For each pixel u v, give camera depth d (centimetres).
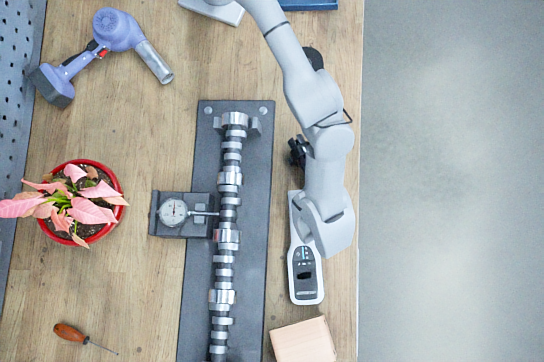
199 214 102.8
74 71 116.6
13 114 112.8
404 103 201.7
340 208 90.9
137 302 109.4
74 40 123.6
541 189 188.8
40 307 112.2
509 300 183.2
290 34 74.3
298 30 116.2
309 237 97.7
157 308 108.6
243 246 106.9
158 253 110.8
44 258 114.2
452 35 204.3
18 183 114.8
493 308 183.4
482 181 192.1
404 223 193.0
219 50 118.0
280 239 107.7
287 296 105.3
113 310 109.8
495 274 185.4
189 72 118.0
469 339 182.6
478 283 185.6
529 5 202.3
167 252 110.6
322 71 76.0
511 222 188.0
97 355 108.5
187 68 118.3
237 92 115.5
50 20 125.5
